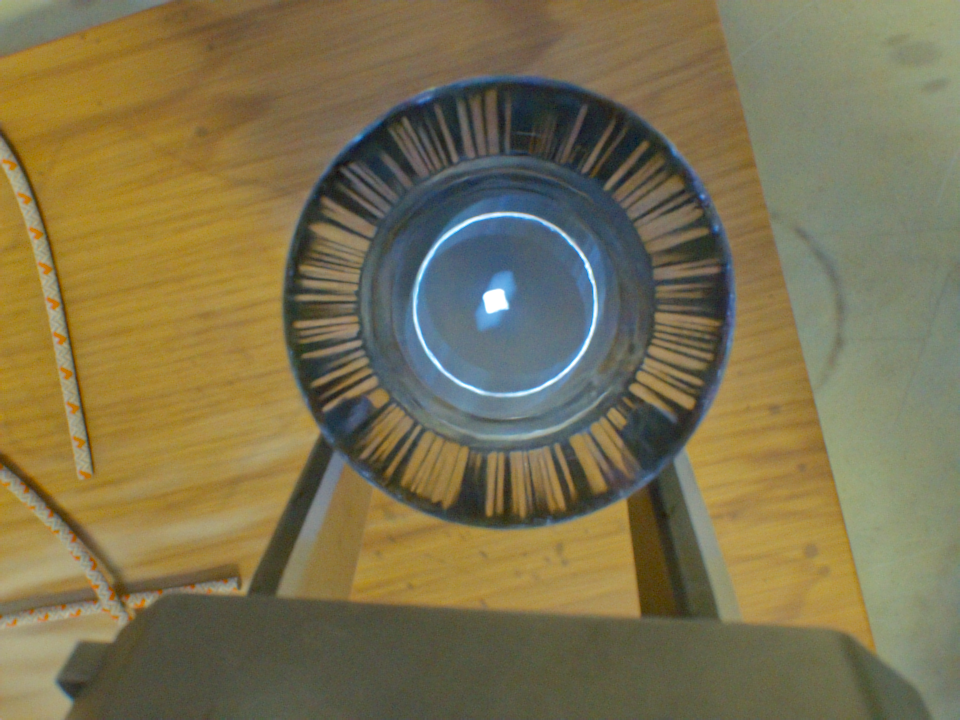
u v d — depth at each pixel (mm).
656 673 77
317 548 110
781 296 205
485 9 204
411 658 79
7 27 235
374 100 208
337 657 80
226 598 87
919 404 224
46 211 218
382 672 78
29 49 215
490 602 218
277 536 110
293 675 78
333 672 78
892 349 223
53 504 226
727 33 219
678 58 201
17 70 215
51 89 215
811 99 219
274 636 82
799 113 219
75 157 216
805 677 76
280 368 217
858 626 211
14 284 221
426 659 79
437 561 218
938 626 229
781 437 208
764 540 211
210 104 212
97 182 216
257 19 209
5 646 231
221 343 218
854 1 215
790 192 221
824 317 224
